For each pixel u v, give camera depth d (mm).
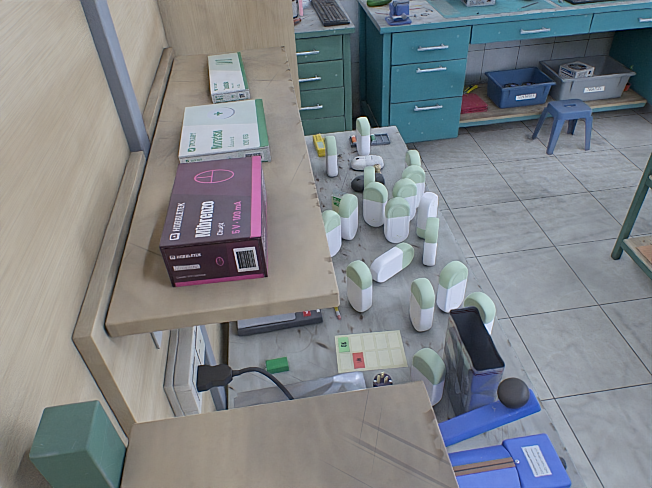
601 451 1719
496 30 2690
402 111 2906
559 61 3473
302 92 2803
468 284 1229
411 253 1269
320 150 1708
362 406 345
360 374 1037
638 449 1718
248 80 817
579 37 3557
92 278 457
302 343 1115
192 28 960
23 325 338
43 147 400
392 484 304
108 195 534
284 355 1092
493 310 1012
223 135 629
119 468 318
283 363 1055
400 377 1036
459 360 888
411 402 346
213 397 968
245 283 457
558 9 2670
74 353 408
